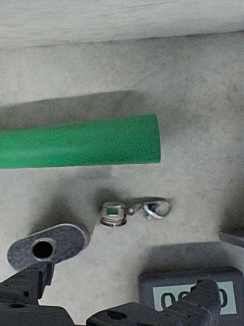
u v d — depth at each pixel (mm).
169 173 293
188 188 292
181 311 158
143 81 301
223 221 289
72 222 289
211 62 303
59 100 300
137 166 294
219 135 296
